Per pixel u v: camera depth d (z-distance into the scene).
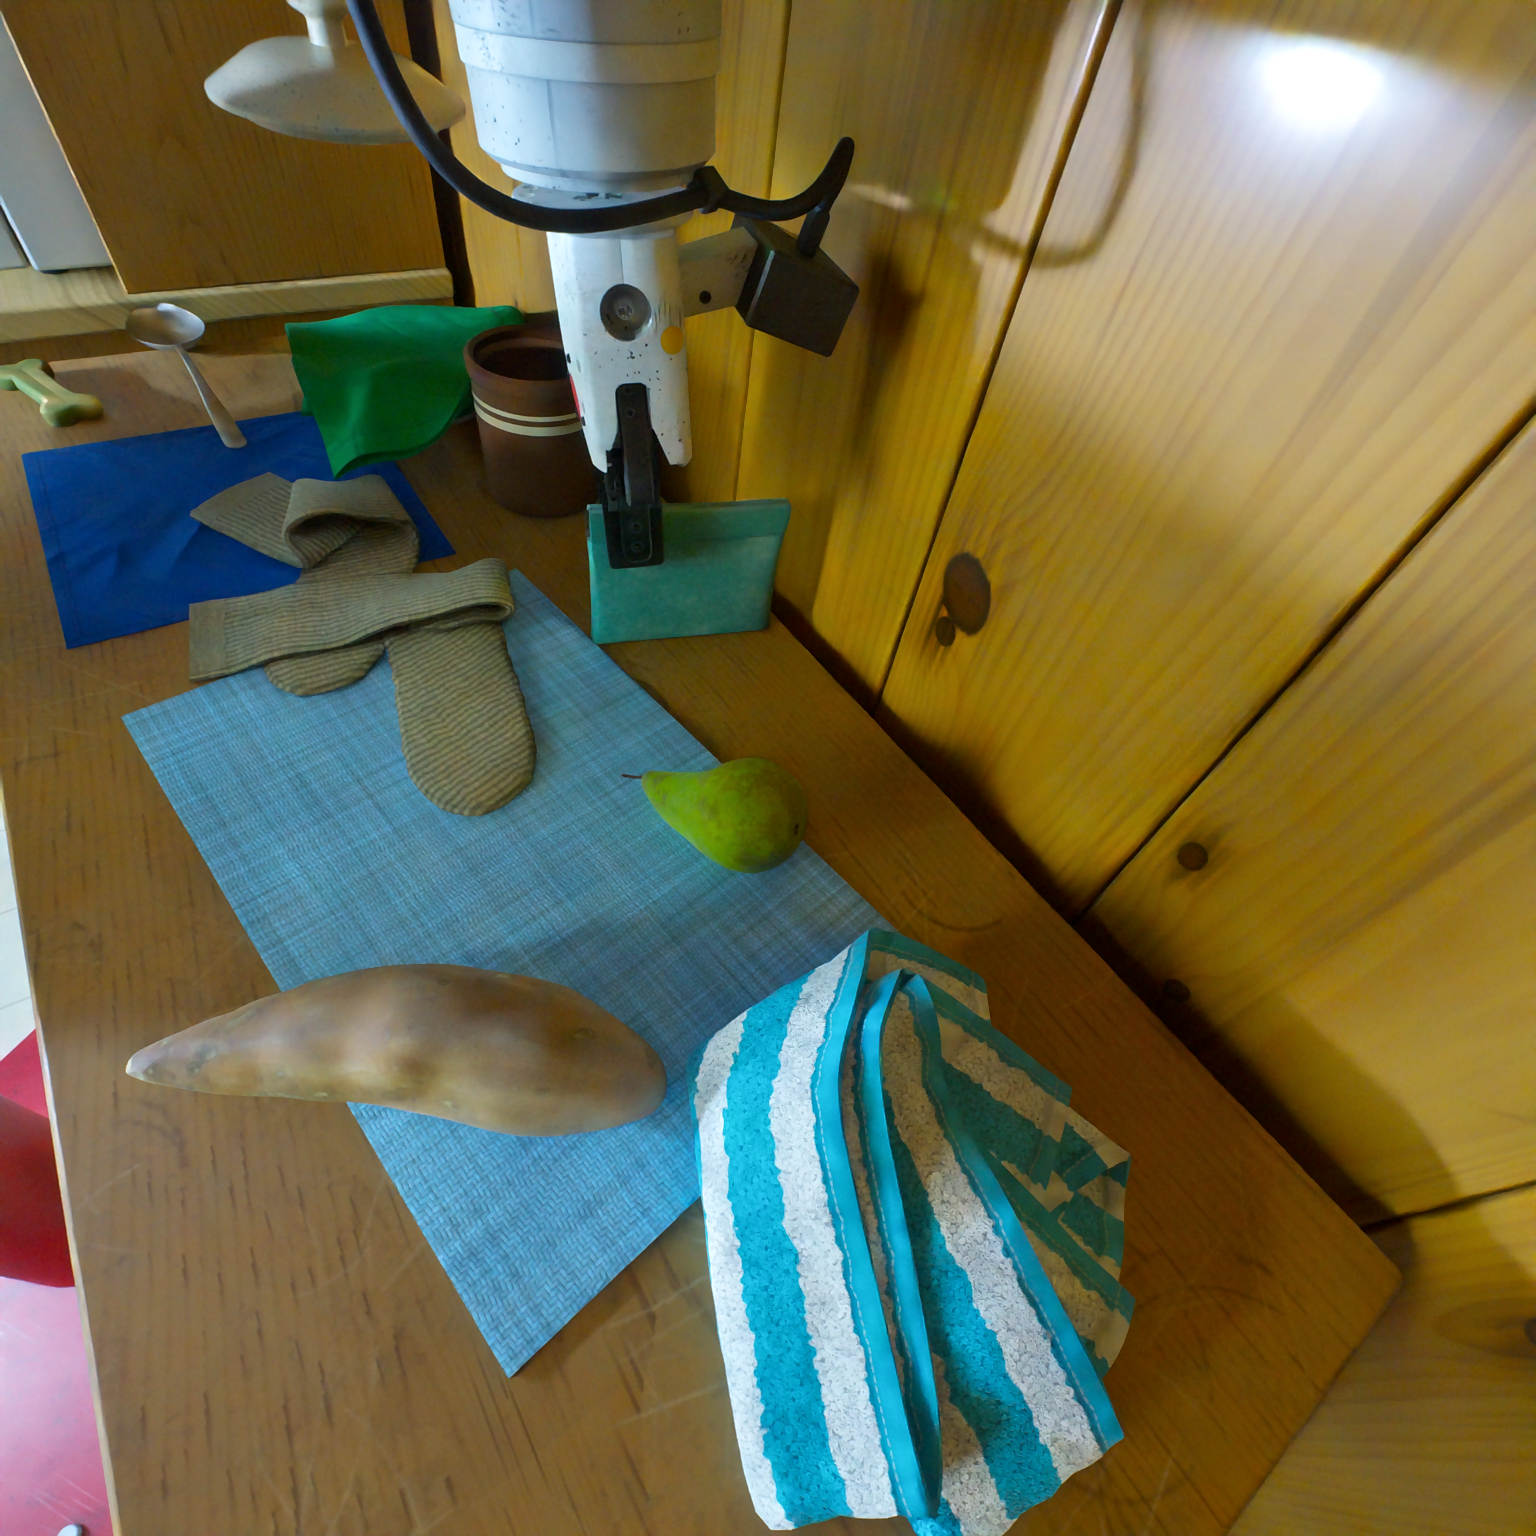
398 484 0.582
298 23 0.642
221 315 0.740
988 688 0.434
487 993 0.299
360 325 0.640
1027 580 0.385
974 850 0.440
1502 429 0.227
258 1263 0.280
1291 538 0.282
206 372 0.644
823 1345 0.264
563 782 0.429
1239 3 0.239
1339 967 0.327
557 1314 0.281
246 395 0.631
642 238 0.310
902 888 0.418
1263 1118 0.389
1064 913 0.451
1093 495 0.339
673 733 0.462
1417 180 0.221
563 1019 0.298
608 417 0.350
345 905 0.368
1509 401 0.223
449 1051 0.284
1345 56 0.224
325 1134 0.309
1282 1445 0.288
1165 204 0.275
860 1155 0.275
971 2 0.304
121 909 0.354
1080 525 0.349
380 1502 0.247
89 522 0.511
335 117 0.473
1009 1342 0.262
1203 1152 0.351
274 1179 0.297
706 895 0.397
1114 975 0.402
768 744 0.470
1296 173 0.243
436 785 0.411
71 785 0.390
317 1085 0.288
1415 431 0.242
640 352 0.334
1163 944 0.400
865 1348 0.261
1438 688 0.262
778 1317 0.268
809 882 0.410
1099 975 0.400
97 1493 0.820
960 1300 0.265
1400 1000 0.311
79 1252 0.276
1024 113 0.303
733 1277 0.275
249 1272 0.278
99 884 0.360
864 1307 0.264
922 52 0.328
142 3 0.590
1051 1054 0.370
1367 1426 0.408
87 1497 0.818
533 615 0.510
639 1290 0.291
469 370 0.511
